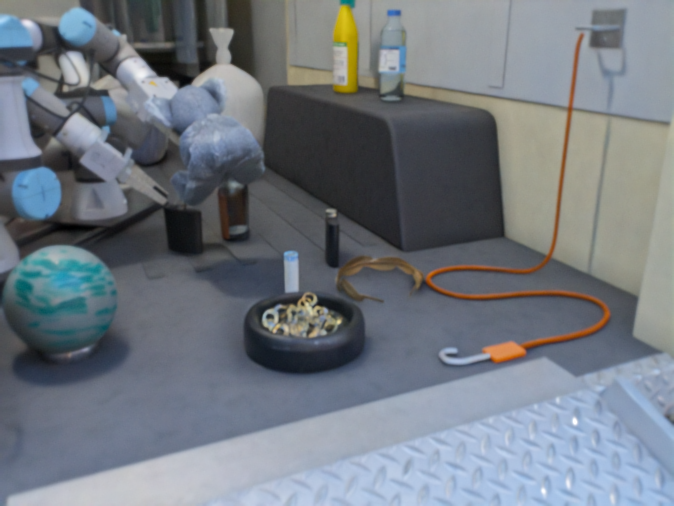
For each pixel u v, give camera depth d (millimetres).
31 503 611
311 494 634
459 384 812
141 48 3099
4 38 951
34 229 1383
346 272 1174
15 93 1001
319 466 662
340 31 1667
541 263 1178
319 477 651
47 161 1354
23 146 1025
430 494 651
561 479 687
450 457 691
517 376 830
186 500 615
